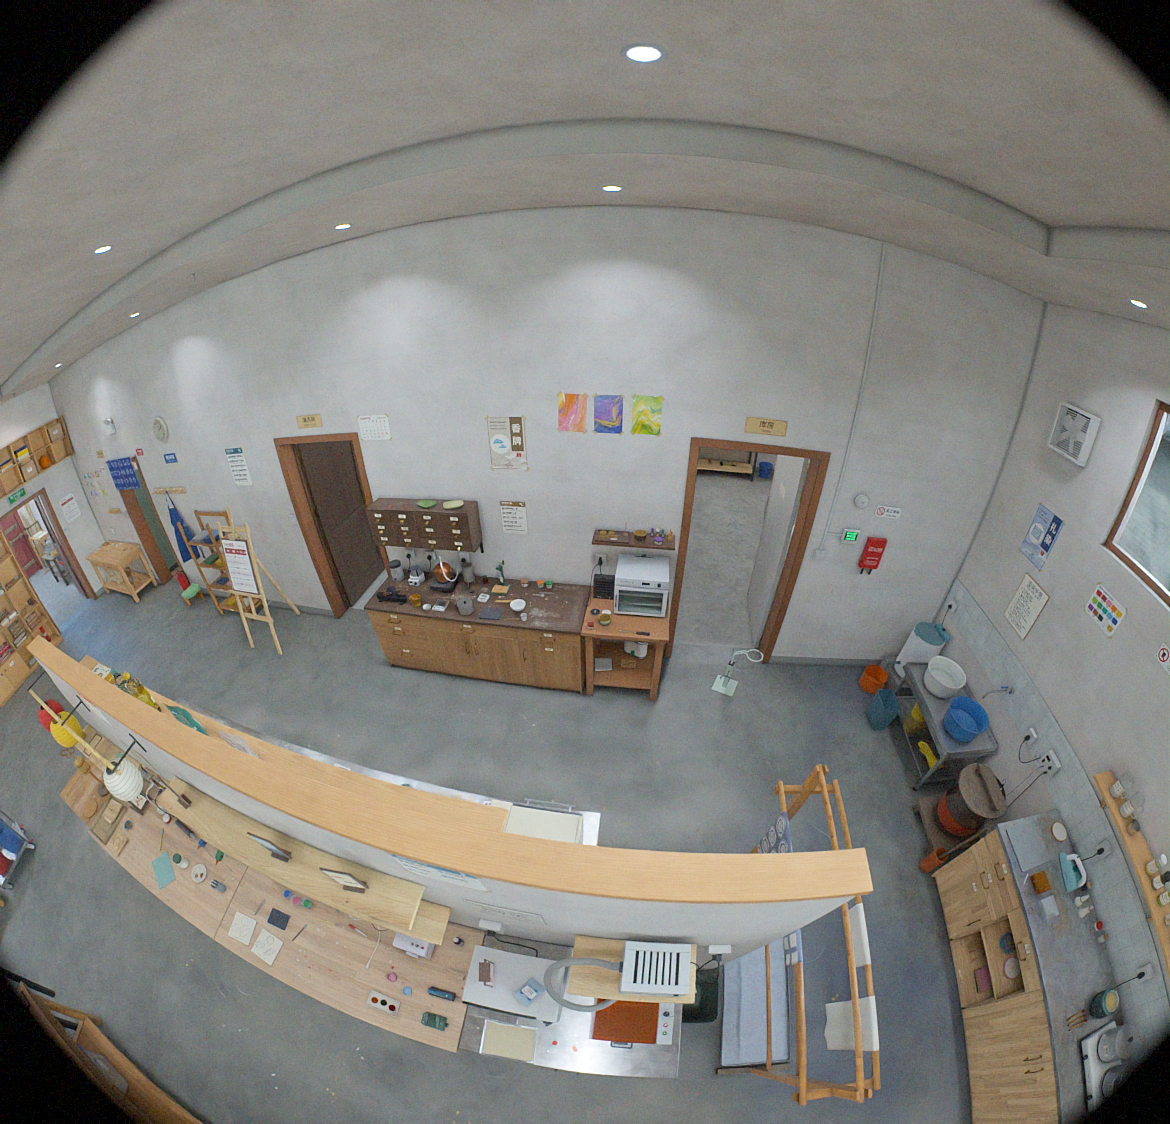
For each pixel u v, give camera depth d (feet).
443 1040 3.559
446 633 11.575
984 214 3.427
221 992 4.190
